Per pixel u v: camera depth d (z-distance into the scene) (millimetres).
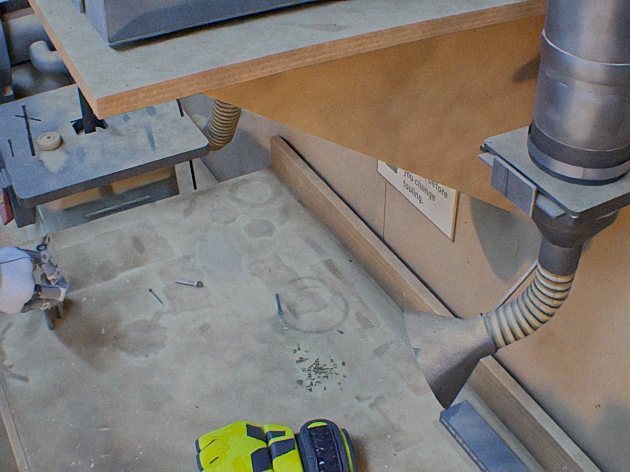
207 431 1148
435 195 1189
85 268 1438
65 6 748
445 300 1257
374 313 1342
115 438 1135
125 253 1472
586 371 982
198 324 1325
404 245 1327
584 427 1014
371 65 767
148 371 1241
